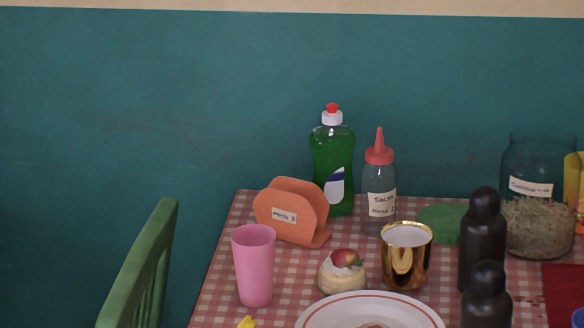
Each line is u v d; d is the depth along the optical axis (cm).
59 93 213.8
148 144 216.5
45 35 208.7
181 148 216.0
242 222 205.0
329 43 202.7
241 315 179.0
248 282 178.1
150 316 209.5
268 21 202.2
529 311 178.4
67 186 222.9
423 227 184.9
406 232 186.7
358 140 210.8
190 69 208.3
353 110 208.1
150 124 214.4
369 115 208.2
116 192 222.2
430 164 211.2
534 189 184.8
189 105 211.6
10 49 210.8
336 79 205.7
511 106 204.0
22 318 239.0
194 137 214.6
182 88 210.2
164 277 205.8
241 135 213.2
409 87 204.7
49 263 231.8
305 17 201.0
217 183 218.6
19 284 235.1
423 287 185.0
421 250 179.4
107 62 209.6
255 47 204.7
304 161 214.1
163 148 216.5
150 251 182.4
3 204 226.6
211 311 180.2
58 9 206.0
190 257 227.1
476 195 175.7
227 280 188.1
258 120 211.3
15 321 239.6
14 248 231.1
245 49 205.1
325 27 201.4
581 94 201.4
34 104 215.5
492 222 176.4
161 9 203.6
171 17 204.0
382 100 206.5
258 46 204.6
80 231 227.4
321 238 198.1
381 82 204.9
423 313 175.4
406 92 205.2
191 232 224.3
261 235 181.1
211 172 217.6
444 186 213.0
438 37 199.7
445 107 205.6
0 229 229.4
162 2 202.9
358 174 214.0
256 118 211.2
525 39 198.0
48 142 218.9
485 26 197.8
